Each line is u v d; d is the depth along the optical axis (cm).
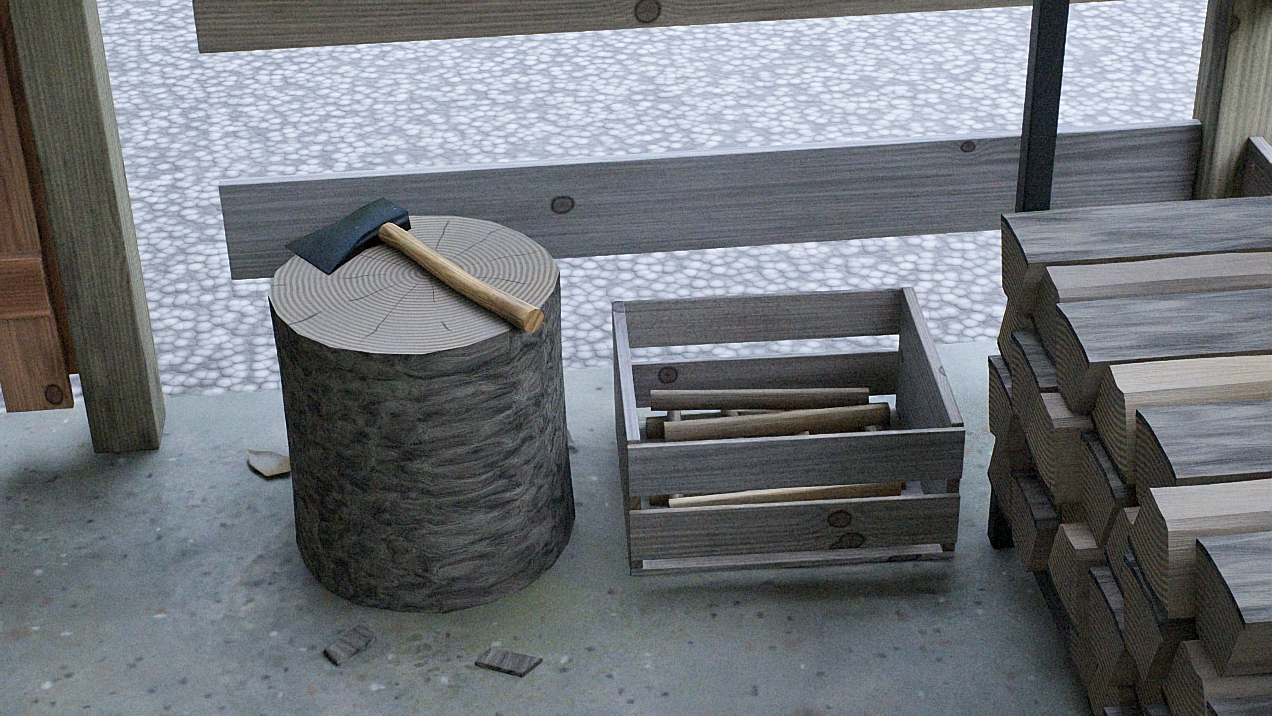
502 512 237.0
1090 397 199.5
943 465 238.6
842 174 264.8
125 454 270.8
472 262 239.7
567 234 265.4
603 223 265.1
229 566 248.8
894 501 240.9
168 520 257.5
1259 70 257.9
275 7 245.5
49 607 242.6
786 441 235.4
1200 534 172.0
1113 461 194.1
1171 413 186.4
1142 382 191.8
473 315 228.8
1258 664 165.8
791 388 272.3
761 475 237.7
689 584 243.7
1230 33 254.9
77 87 243.9
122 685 229.9
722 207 265.6
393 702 226.4
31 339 263.7
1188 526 171.9
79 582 246.7
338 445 231.2
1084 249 214.4
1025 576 243.6
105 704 227.1
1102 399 196.2
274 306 231.6
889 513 241.8
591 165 260.6
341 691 228.2
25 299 257.9
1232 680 168.2
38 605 243.0
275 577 246.6
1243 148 263.5
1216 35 259.3
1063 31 213.3
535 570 244.5
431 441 228.1
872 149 263.4
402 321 228.0
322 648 234.8
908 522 242.6
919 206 268.4
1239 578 164.7
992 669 229.0
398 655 233.4
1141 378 192.1
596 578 245.1
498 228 247.1
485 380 226.9
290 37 247.6
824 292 265.1
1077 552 198.7
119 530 255.9
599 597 241.9
